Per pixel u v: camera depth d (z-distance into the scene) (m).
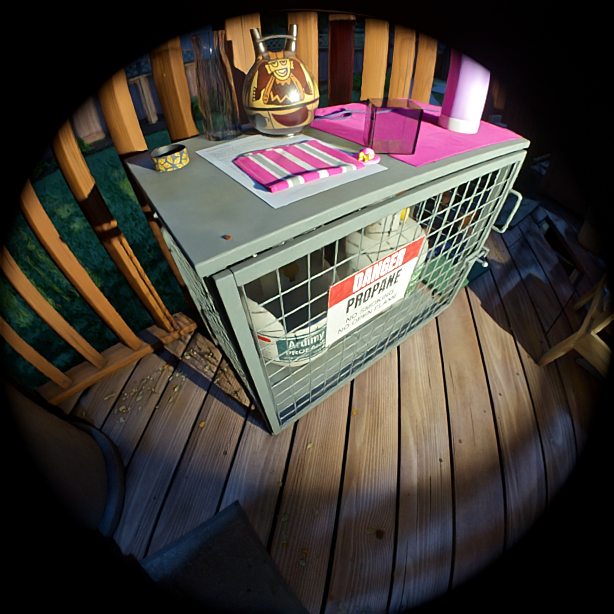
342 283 0.454
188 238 0.300
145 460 0.762
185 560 0.598
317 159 0.422
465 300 1.134
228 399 0.886
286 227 0.309
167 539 0.631
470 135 0.541
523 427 0.785
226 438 0.806
